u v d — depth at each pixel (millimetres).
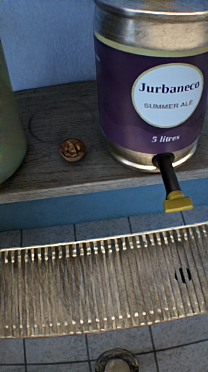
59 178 474
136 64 334
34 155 506
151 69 334
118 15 304
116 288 529
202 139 515
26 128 549
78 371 413
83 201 530
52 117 564
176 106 374
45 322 466
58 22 527
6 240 562
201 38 311
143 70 337
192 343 432
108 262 531
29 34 537
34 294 525
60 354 431
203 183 536
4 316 471
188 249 569
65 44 566
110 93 392
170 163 433
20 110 583
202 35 309
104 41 340
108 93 396
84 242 557
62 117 562
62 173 480
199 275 506
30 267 528
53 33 544
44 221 561
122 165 485
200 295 511
